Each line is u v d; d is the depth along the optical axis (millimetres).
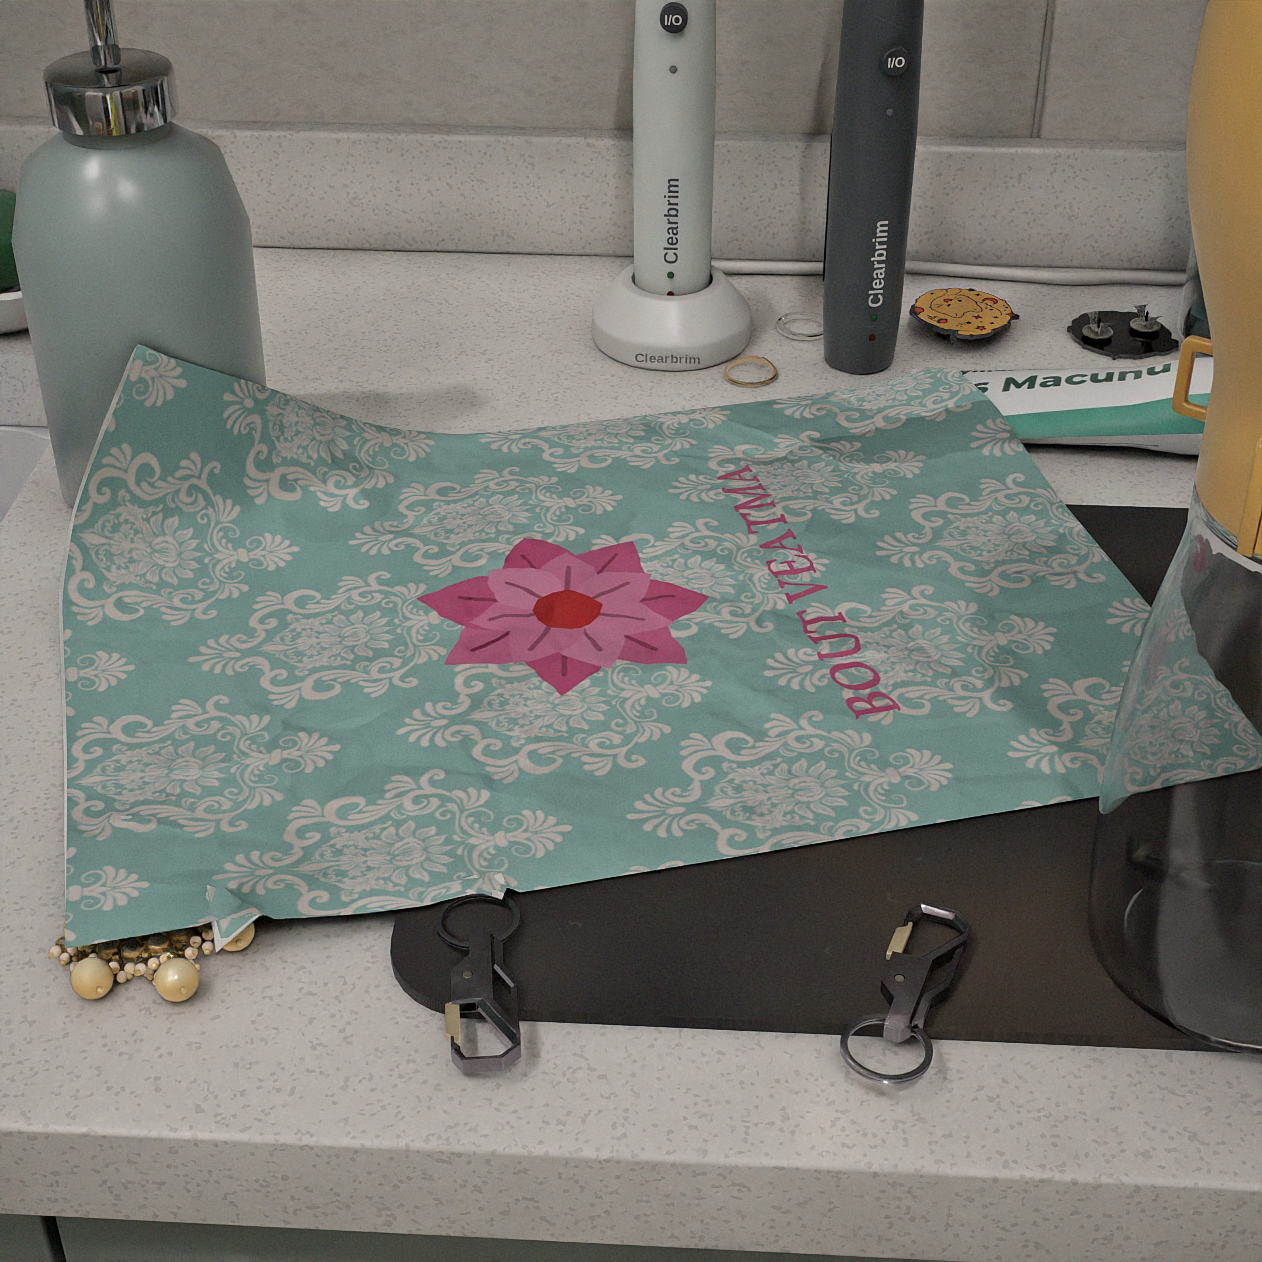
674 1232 446
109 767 541
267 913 482
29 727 559
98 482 605
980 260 812
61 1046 460
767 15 776
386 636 591
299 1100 446
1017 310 780
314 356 747
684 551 626
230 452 635
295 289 796
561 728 551
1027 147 786
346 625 598
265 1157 440
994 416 685
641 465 674
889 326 725
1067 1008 465
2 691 573
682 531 635
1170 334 759
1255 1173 430
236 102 809
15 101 814
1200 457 411
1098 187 791
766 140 792
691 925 488
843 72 678
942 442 680
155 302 597
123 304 595
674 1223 445
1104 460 683
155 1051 459
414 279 803
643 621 594
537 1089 449
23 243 599
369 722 557
